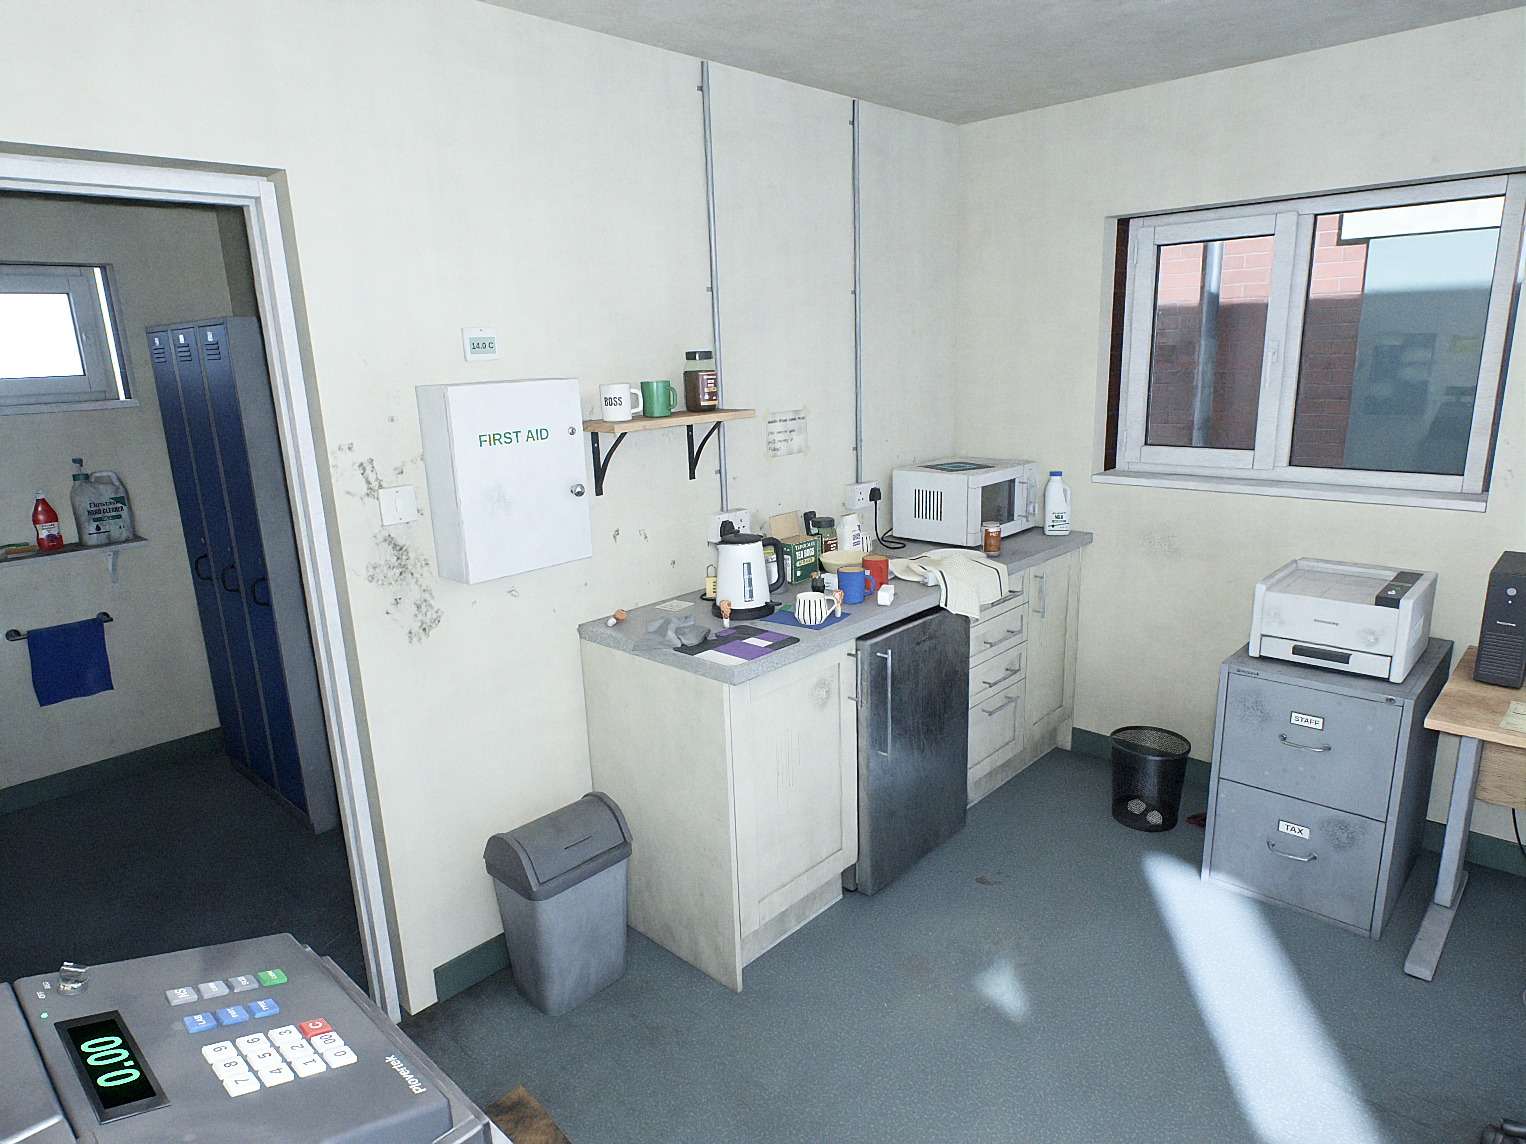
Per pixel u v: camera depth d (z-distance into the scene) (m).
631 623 2.600
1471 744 2.504
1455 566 2.793
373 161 2.031
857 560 2.933
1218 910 2.716
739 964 2.431
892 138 3.315
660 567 2.808
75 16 1.628
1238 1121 1.991
